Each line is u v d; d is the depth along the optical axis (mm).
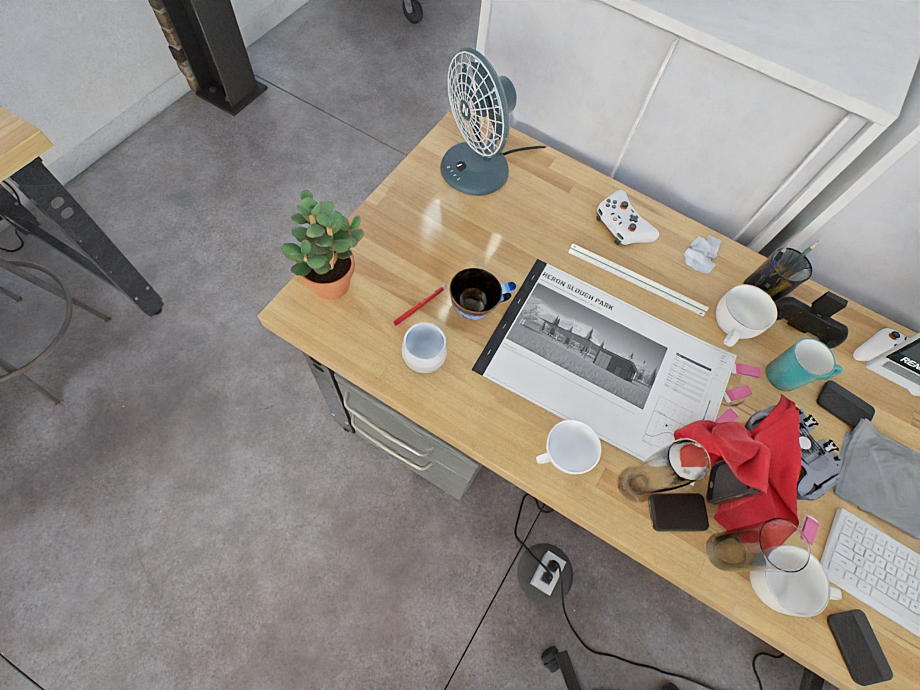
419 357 896
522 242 1116
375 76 2386
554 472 913
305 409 1701
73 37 1773
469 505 1616
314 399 1717
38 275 1824
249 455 1624
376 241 1086
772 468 934
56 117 1855
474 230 1119
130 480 1564
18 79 1700
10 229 1892
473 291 1042
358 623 1455
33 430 1602
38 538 1478
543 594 1522
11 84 1691
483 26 1132
